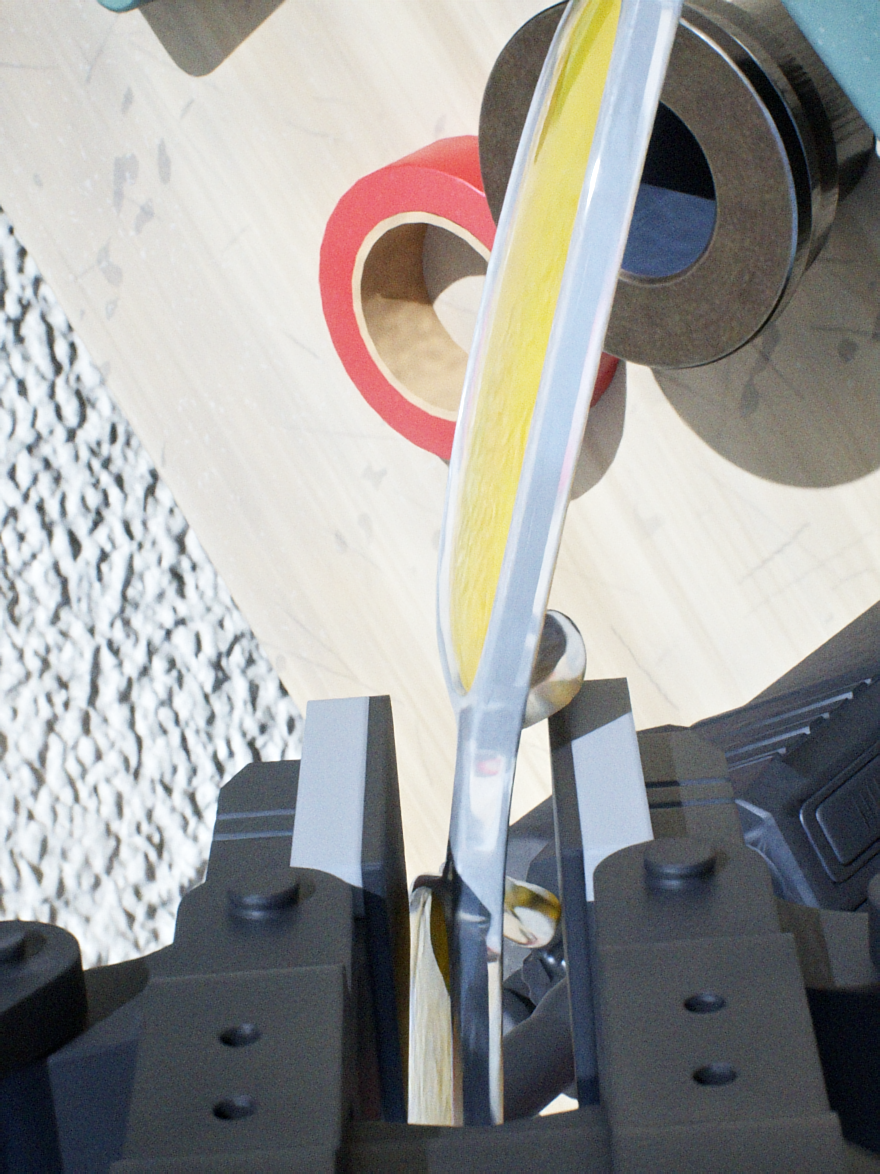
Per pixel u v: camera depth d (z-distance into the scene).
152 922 0.707
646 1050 0.179
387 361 0.610
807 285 0.562
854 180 0.542
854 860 0.460
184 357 0.675
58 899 0.694
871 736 0.470
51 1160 0.208
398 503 0.651
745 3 0.538
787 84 0.508
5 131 0.682
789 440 0.579
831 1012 0.207
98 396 0.746
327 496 0.664
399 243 0.609
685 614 0.613
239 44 0.627
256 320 0.656
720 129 0.503
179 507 0.696
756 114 0.497
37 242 0.690
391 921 0.229
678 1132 0.165
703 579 0.607
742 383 0.581
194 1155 0.172
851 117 0.532
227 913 0.214
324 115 0.620
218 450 0.680
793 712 0.486
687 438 0.595
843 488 0.576
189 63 0.638
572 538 0.624
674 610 0.615
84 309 0.689
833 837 0.458
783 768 0.460
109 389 0.748
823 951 0.212
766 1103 0.172
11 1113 0.207
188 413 0.681
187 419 0.682
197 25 0.632
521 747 0.658
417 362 0.615
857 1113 0.209
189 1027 0.187
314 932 0.210
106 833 0.707
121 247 0.673
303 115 0.623
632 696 0.631
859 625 0.545
